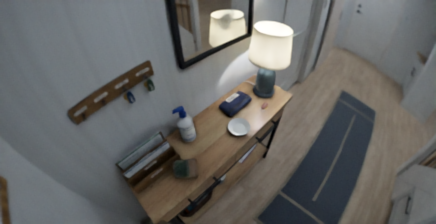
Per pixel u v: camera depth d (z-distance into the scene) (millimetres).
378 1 2003
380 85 2375
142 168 659
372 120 1853
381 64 2630
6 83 221
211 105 981
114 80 503
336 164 1514
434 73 1226
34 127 343
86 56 399
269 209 1303
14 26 180
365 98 2147
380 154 1512
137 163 627
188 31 610
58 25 286
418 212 604
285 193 1385
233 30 781
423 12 1257
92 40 389
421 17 1352
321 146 1671
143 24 483
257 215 1277
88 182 615
